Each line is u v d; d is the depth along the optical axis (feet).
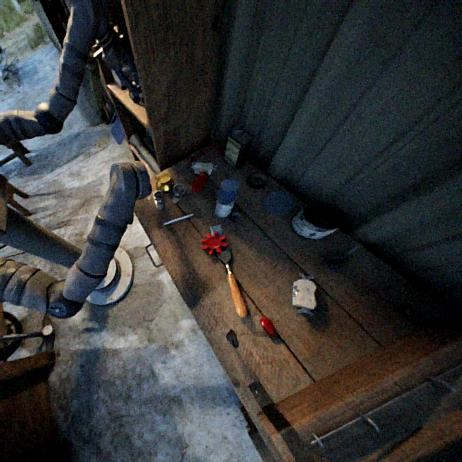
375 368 1.077
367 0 0.904
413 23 0.879
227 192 1.539
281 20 1.327
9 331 4.432
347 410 0.966
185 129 2.363
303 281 1.418
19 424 3.303
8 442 3.029
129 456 3.327
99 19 1.593
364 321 1.306
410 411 0.910
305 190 1.845
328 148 1.462
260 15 1.429
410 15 0.876
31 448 3.280
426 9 0.834
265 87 1.682
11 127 1.978
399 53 0.948
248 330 1.466
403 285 1.333
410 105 1.009
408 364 0.987
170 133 2.311
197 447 3.149
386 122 1.121
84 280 1.257
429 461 0.995
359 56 1.072
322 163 1.561
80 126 9.187
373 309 1.320
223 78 1.935
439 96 0.917
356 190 1.437
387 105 1.083
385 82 1.037
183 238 1.975
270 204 1.849
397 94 1.030
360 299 1.364
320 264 1.529
